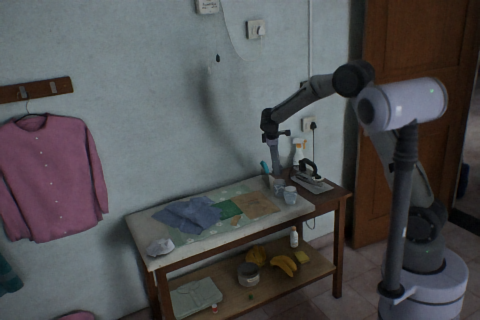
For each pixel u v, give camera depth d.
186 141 2.142
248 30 2.066
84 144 1.826
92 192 1.917
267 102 2.312
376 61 2.364
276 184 2.129
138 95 1.931
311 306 2.423
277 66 2.262
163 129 2.054
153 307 2.317
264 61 2.209
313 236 2.906
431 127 2.750
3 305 1.955
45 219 1.858
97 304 2.214
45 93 1.713
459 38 2.566
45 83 1.700
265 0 2.088
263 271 2.374
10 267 1.859
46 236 1.878
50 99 1.746
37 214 1.826
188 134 2.133
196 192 2.283
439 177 2.994
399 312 1.395
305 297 2.498
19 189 1.746
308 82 1.435
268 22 2.140
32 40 1.638
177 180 2.196
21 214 1.806
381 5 2.237
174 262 1.781
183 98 2.050
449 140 2.870
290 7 2.174
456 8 2.458
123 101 1.905
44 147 1.737
